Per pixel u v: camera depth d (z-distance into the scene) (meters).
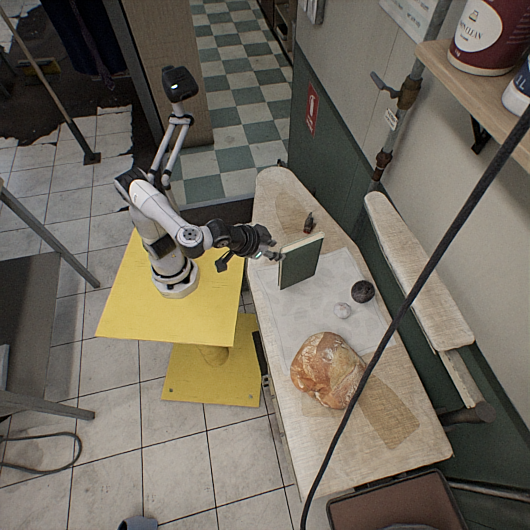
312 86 1.532
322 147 1.579
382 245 0.885
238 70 3.407
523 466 0.740
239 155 2.692
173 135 2.613
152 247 0.815
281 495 1.469
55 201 2.420
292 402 0.823
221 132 2.854
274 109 3.038
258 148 2.740
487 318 0.748
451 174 0.767
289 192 1.209
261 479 1.501
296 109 1.864
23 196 2.445
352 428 0.791
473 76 0.523
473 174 0.702
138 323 0.958
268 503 1.454
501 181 0.639
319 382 0.769
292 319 0.941
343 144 1.332
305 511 0.690
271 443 1.579
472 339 0.735
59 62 3.471
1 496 1.474
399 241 0.878
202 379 1.727
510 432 0.754
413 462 0.753
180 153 2.706
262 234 0.647
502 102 0.480
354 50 1.089
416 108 0.841
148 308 0.984
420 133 0.846
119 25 1.908
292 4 3.061
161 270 0.898
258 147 2.747
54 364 1.781
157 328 0.950
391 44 0.890
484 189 0.329
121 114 2.995
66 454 1.555
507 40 0.473
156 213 0.592
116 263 2.129
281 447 1.570
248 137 2.817
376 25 0.940
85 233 2.261
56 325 1.901
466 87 0.507
